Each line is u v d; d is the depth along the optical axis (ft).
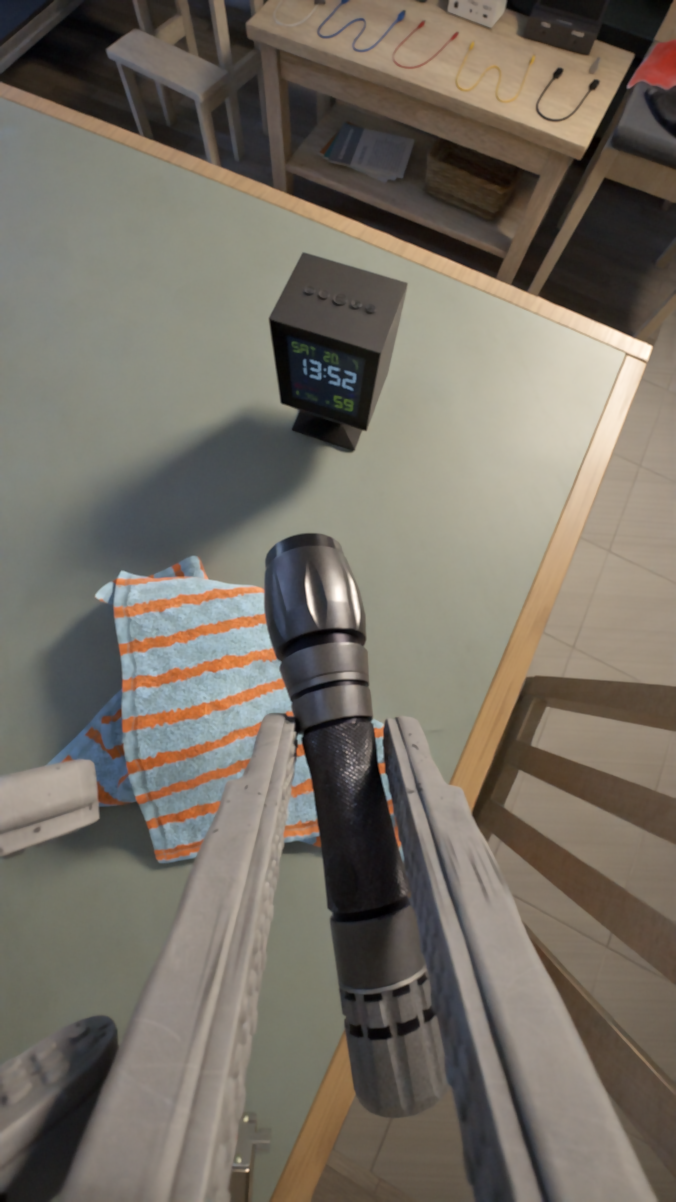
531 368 1.237
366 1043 0.270
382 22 3.294
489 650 1.031
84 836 0.914
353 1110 2.704
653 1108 0.783
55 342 1.225
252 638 0.905
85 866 0.900
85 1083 0.167
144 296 1.272
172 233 1.336
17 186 1.376
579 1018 0.978
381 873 0.316
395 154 4.193
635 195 4.778
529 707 1.820
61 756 0.938
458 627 1.044
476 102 3.075
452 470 1.149
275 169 4.266
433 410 1.194
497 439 1.175
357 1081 0.267
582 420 1.197
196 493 1.117
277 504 1.114
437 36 3.264
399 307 0.834
